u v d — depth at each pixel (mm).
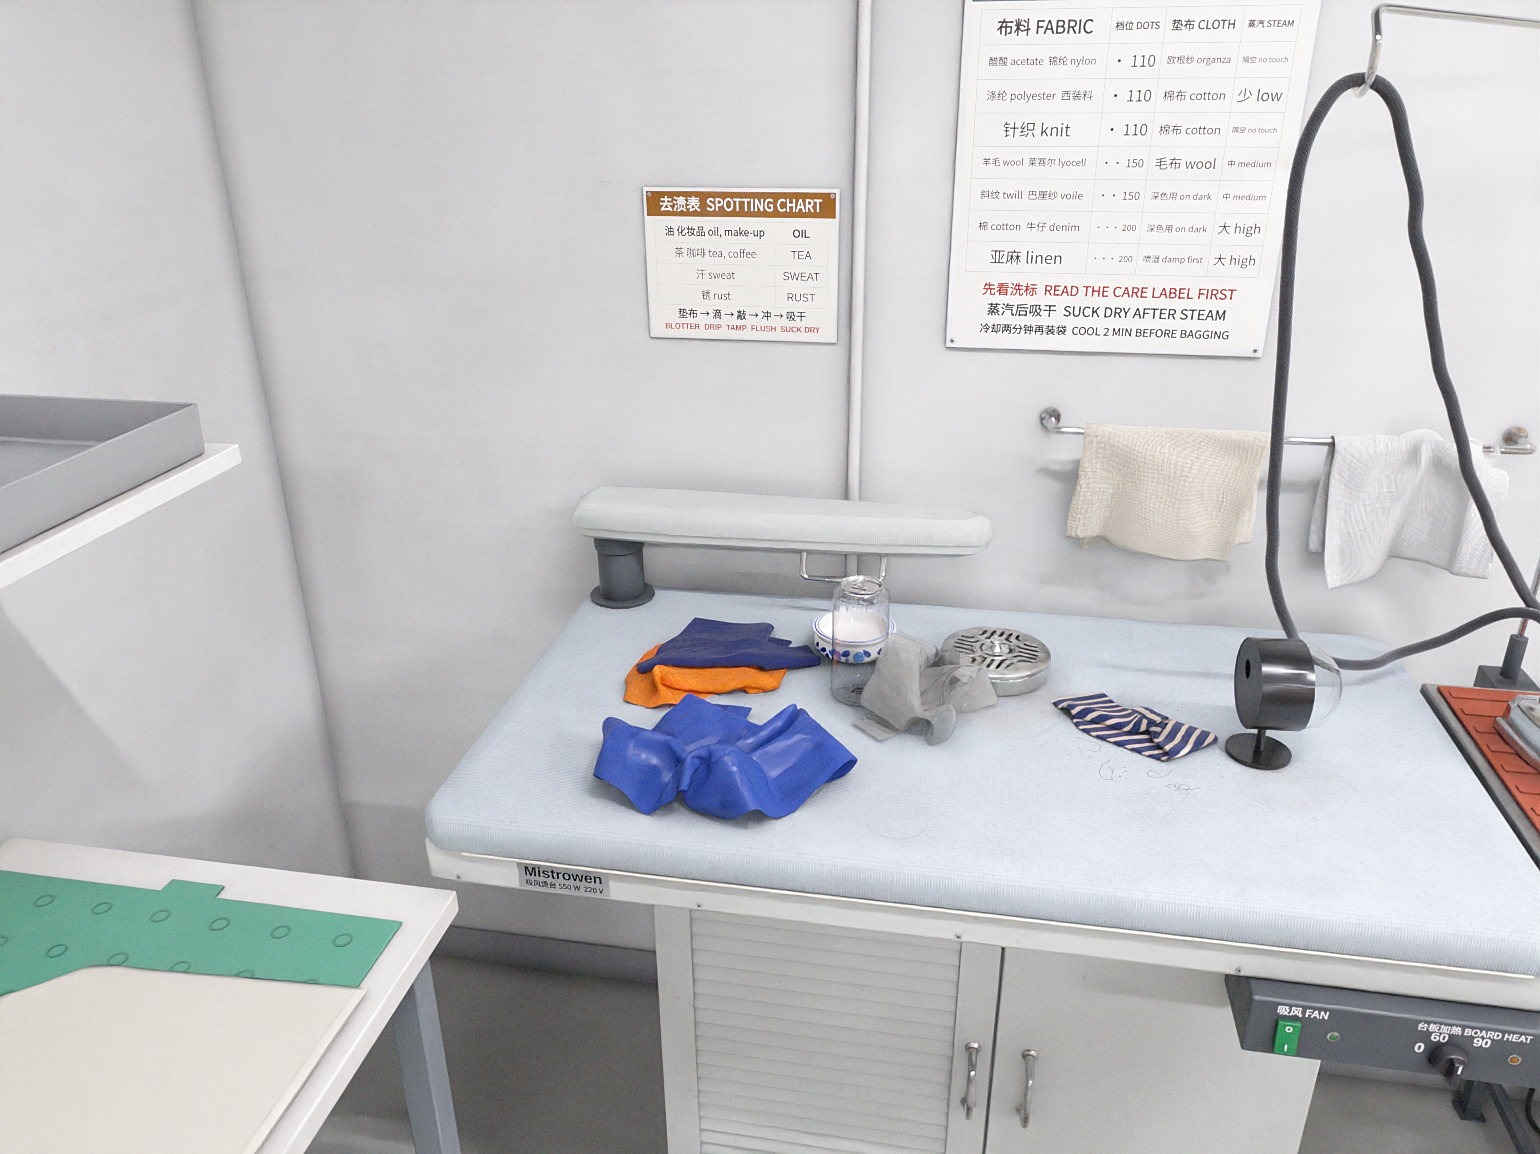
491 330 1817
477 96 1676
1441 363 1331
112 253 1580
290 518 2027
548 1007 2247
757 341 1745
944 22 1526
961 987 1491
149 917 1301
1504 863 1220
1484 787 1389
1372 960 1162
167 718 1753
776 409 1782
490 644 2056
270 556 1985
